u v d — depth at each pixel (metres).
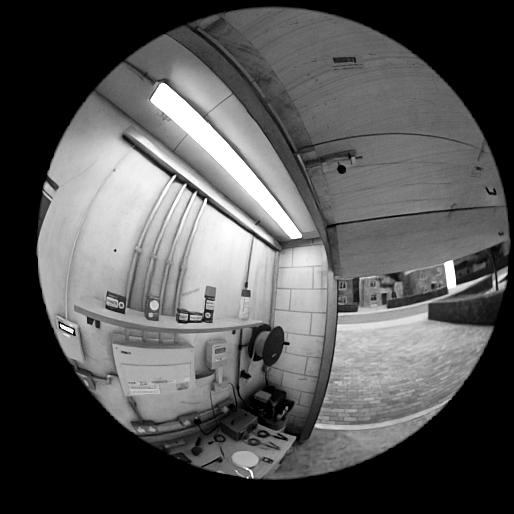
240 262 0.947
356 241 0.802
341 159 0.365
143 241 0.395
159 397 0.171
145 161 0.368
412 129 0.160
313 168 0.417
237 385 0.610
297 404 0.678
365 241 0.775
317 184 0.517
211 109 0.331
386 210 0.571
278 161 0.605
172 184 0.525
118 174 0.256
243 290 0.750
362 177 0.431
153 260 0.414
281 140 0.318
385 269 0.835
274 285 1.291
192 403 0.290
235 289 0.863
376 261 0.828
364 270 0.917
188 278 0.580
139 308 0.324
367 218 0.675
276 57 0.099
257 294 1.070
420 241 0.581
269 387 0.725
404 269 0.759
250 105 0.217
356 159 0.341
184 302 0.531
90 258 0.162
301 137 0.332
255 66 0.125
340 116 0.239
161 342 0.332
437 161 0.186
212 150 0.491
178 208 0.563
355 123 0.244
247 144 0.518
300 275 1.305
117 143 0.196
